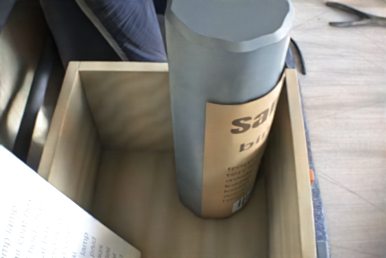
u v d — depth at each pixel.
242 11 0.236
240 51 0.222
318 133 0.874
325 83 0.954
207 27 0.227
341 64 0.989
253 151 0.322
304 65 0.975
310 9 1.111
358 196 0.786
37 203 0.266
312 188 0.790
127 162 0.466
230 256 0.403
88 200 0.416
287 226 0.320
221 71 0.238
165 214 0.430
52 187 0.286
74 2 0.420
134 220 0.426
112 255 0.348
